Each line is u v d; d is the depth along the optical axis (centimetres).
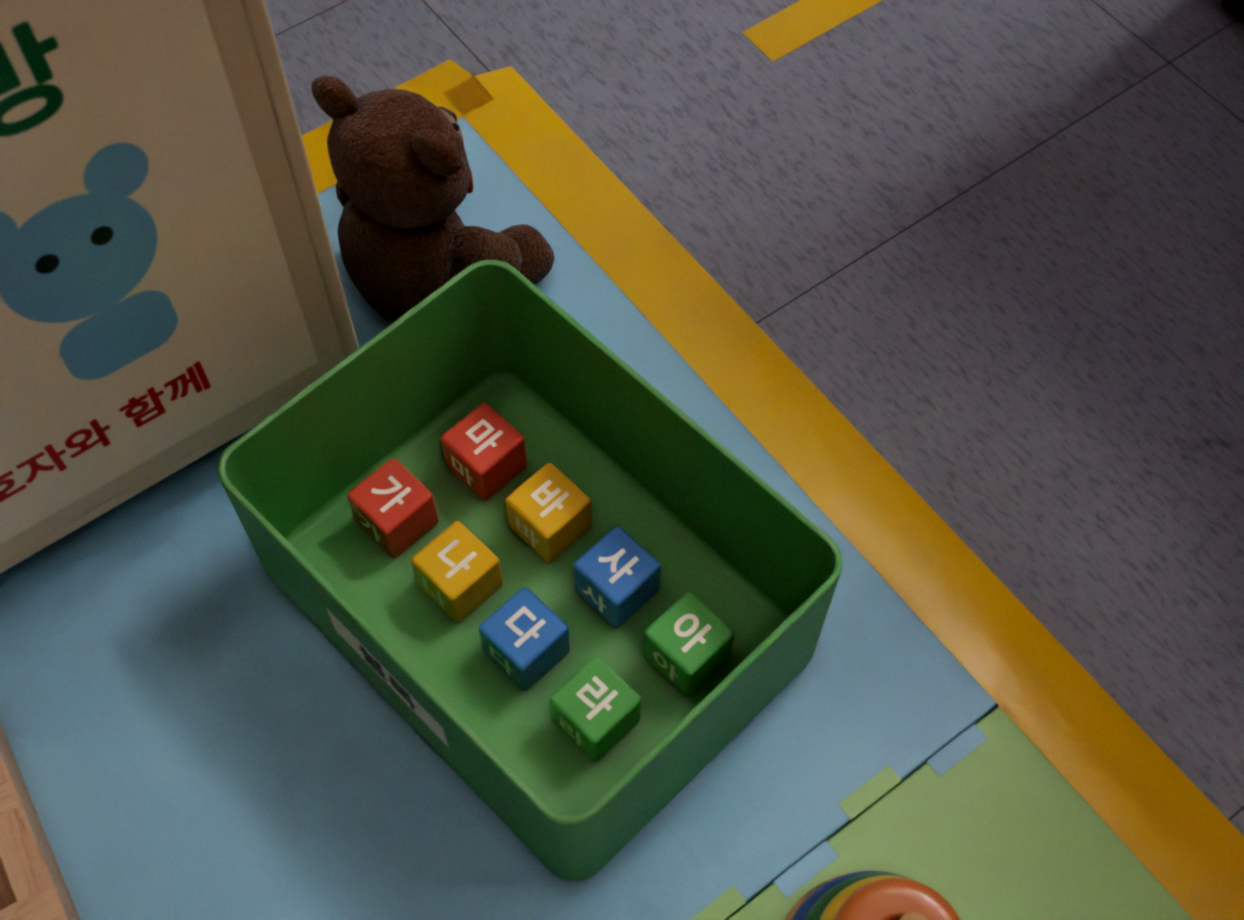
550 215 107.6
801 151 112.3
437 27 118.1
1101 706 90.3
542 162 110.0
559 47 117.2
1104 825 86.0
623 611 89.4
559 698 84.7
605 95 114.8
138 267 76.2
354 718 88.4
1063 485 98.3
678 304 103.8
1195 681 91.6
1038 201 110.3
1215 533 96.7
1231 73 117.0
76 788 86.0
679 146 112.3
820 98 115.0
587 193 108.7
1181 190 111.0
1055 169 111.8
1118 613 93.8
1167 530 96.8
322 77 87.8
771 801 86.4
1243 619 93.7
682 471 89.2
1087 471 98.9
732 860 84.6
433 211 89.6
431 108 88.6
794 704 89.3
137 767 86.7
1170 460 99.4
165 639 90.7
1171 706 90.7
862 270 106.8
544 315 89.5
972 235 108.6
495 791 79.6
